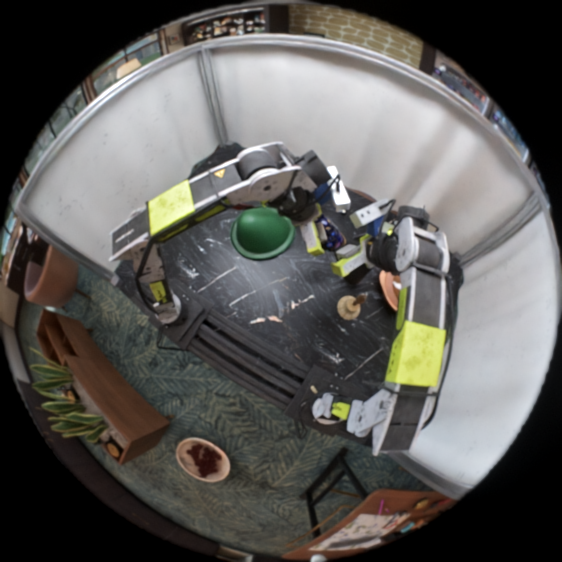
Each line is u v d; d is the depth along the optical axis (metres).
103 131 0.421
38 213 0.329
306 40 0.329
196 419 1.435
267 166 0.290
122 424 0.847
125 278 0.810
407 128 0.517
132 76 0.313
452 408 0.476
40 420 0.635
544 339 0.175
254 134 0.927
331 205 0.895
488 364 0.423
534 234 0.304
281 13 1.075
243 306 0.773
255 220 0.727
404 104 0.439
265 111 0.760
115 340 1.612
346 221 0.871
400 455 0.492
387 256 0.367
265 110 0.755
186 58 0.450
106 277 0.737
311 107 0.650
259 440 1.391
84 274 1.815
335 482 1.056
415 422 0.203
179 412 1.447
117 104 0.391
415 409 0.209
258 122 0.847
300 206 0.388
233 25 1.566
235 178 0.297
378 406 0.234
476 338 0.528
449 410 0.482
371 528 0.430
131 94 0.406
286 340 0.737
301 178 0.312
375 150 0.679
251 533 1.000
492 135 0.256
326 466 1.303
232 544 0.879
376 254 0.386
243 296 0.783
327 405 0.490
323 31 1.445
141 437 0.877
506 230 0.464
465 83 0.705
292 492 1.221
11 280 1.160
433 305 0.250
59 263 1.240
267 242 0.786
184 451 1.284
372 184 0.850
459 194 0.586
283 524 1.067
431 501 0.434
